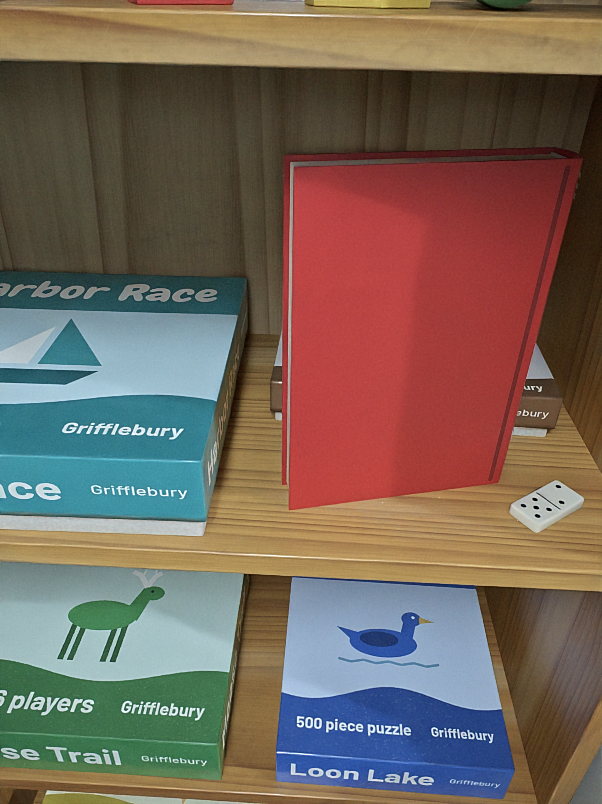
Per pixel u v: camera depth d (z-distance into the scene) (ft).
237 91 1.647
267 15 0.738
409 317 1.147
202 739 1.725
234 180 1.774
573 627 1.599
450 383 1.251
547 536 1.303
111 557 1.271
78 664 1.907
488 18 0.730
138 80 1.644
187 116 1.687
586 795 1.831
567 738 1.608
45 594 2.123
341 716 1.820
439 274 1.110
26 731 1.735
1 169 1.789
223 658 1.933
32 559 1.286
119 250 1.906
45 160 1.769
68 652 1.941
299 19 0.738
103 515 1.245
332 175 0.976
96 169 1.776
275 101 1.656
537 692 1.827
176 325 1.614
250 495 1.392
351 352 1.163
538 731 1.806
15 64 1.637
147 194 1.808
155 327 1.603
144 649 1.954
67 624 2.025
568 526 1.329
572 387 1.668
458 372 1.240
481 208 1.057
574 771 1.616
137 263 1.927
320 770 1.767
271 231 1.851
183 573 2.209
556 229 1.108
